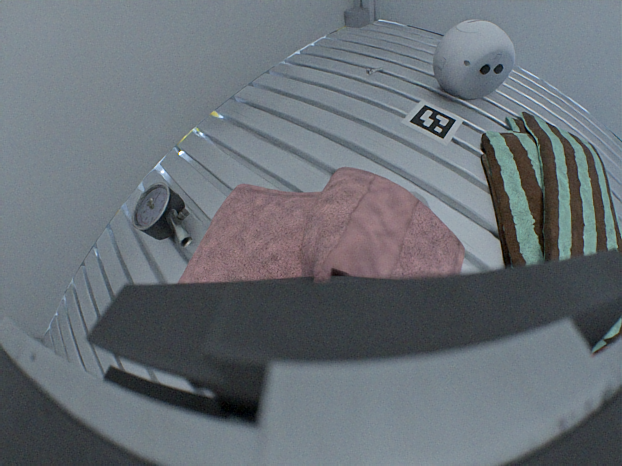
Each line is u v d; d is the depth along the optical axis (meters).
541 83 0.227
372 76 0.268
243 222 0.172
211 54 0.237
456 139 0.207
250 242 0.158
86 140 0.177
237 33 0.241
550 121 0.194
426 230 0.126
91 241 0.238
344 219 0.121
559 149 0.143
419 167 0.198
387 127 0.224
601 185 0.119
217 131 0.273
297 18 0.286
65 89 0.126
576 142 0.147
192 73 0.236
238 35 0.245
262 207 0.180
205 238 0.177
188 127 0.281
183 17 0.177
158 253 0.212
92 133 0.179
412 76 0.258
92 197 0.216
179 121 0.265
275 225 0.161
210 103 0.285
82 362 0.178
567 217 0.119
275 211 0.173
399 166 0.203
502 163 0.168
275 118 0.260
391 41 0.313
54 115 0.130
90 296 0.211
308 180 0.213
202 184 0.238
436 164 0.197
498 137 0.180
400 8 0.315
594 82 0.147
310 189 0.209
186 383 0.155
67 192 0.183
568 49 0.151
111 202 0.243
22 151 0.114
